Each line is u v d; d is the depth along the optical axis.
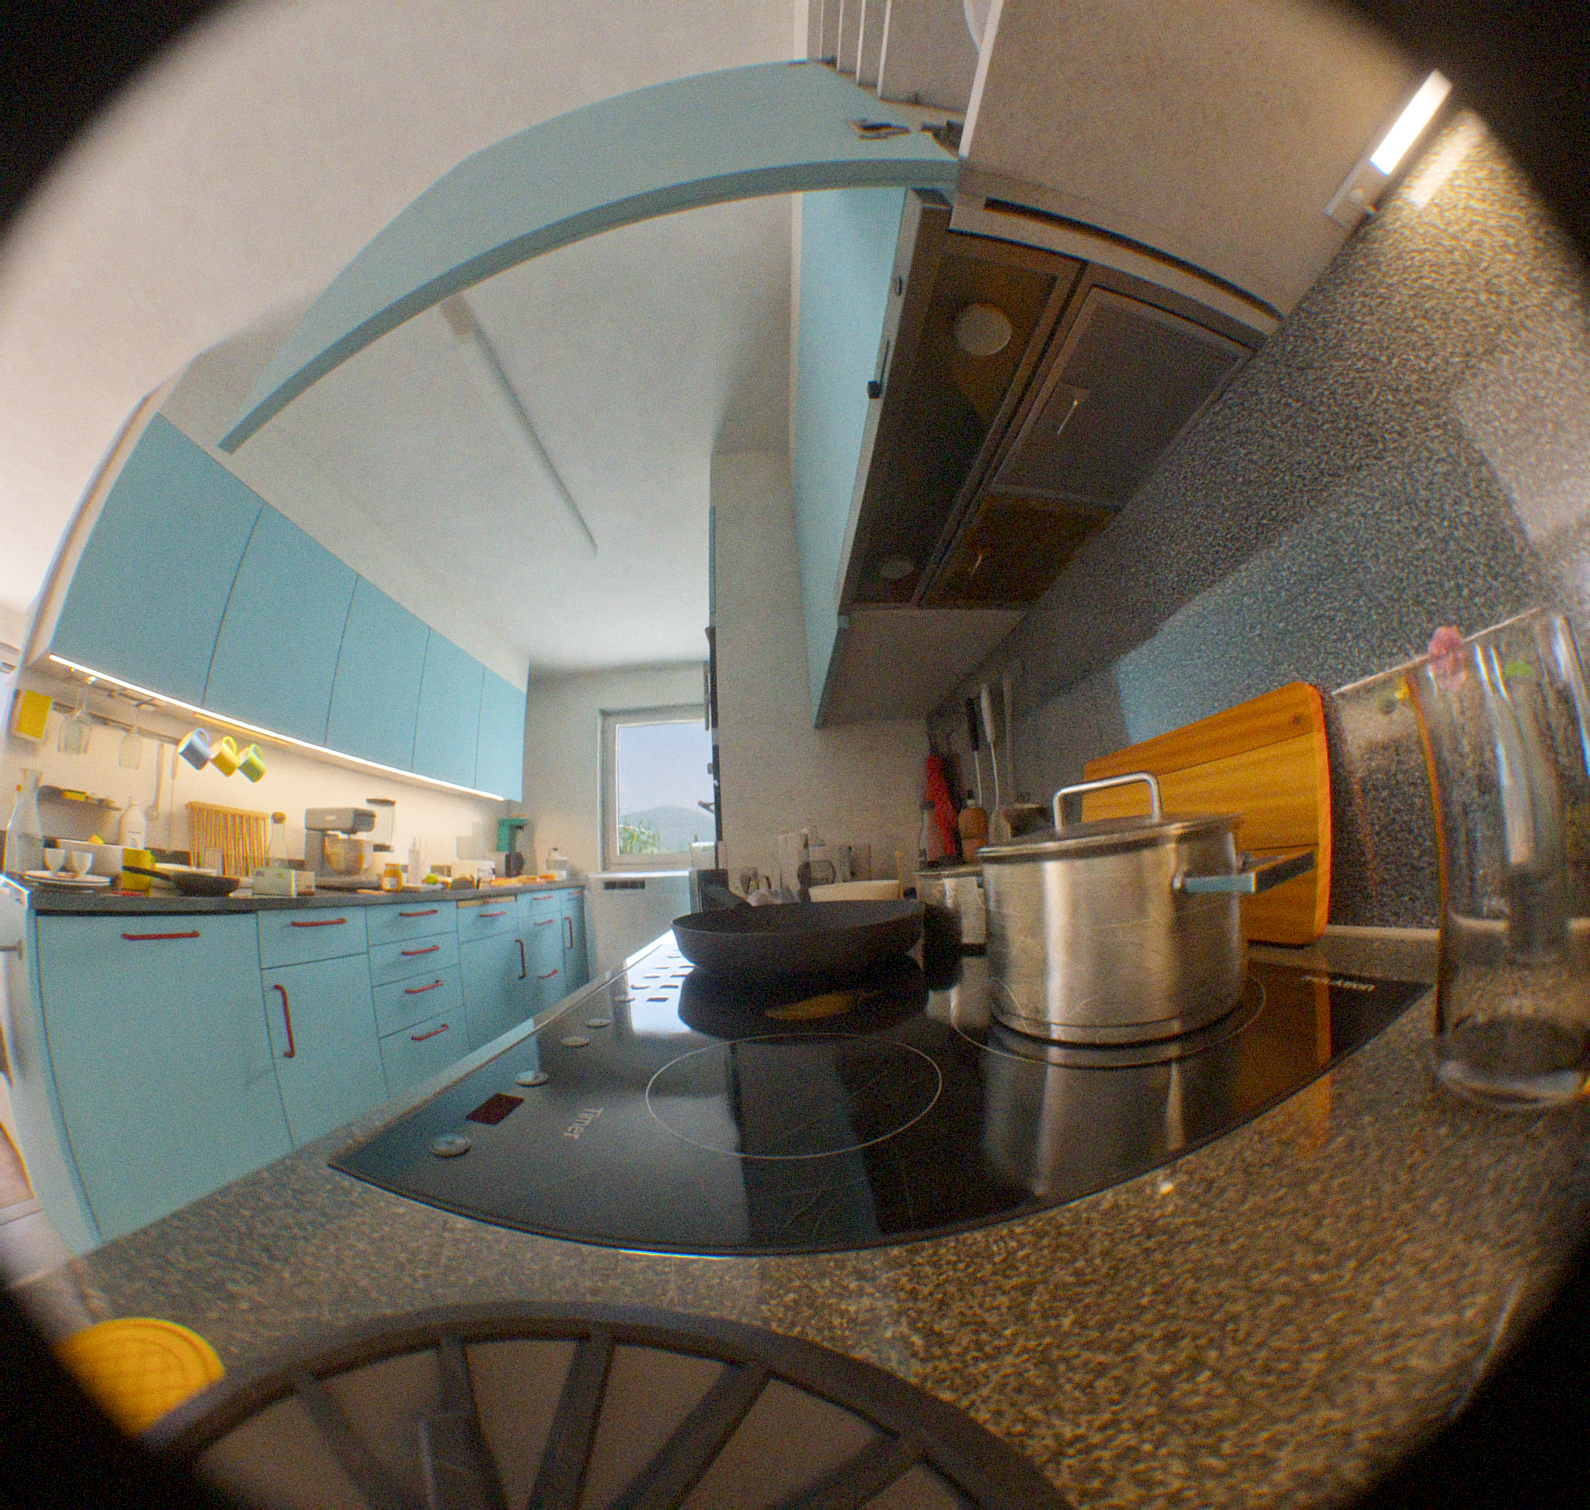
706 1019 0.328
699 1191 0.128
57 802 0.430
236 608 0.919
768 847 1.326
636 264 0.832
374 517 1.513
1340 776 0.231
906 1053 0.242
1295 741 0.258
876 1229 0.104
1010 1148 0.134
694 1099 0.201
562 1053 0.250
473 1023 1.727
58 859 0.307
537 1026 0.294
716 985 0.428
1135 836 0.208
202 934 0.621
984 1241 0.090
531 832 3.358
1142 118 0.086
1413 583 0.149
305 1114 0.762
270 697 1.092
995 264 0.233
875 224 0.261
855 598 0.748
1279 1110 0.094
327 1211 0.073
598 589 2.423
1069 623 0.632
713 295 0.958
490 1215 0.099
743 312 1.022
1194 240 0.150
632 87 0.387
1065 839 0.226
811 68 0.257
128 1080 0.315
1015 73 0.085
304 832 1.486
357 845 1.454
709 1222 0.111
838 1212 0.114
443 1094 0.174
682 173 0.160
